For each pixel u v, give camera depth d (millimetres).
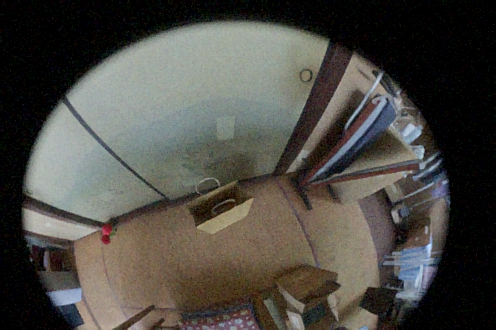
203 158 517
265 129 437
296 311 397
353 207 838
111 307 400
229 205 708
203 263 670
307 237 738
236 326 376
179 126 309
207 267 661
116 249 650
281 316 468
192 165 537
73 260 490
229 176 754
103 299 415
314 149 666
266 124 407
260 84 213
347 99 226
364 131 254
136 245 684
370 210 830
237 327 372
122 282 546
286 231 756
